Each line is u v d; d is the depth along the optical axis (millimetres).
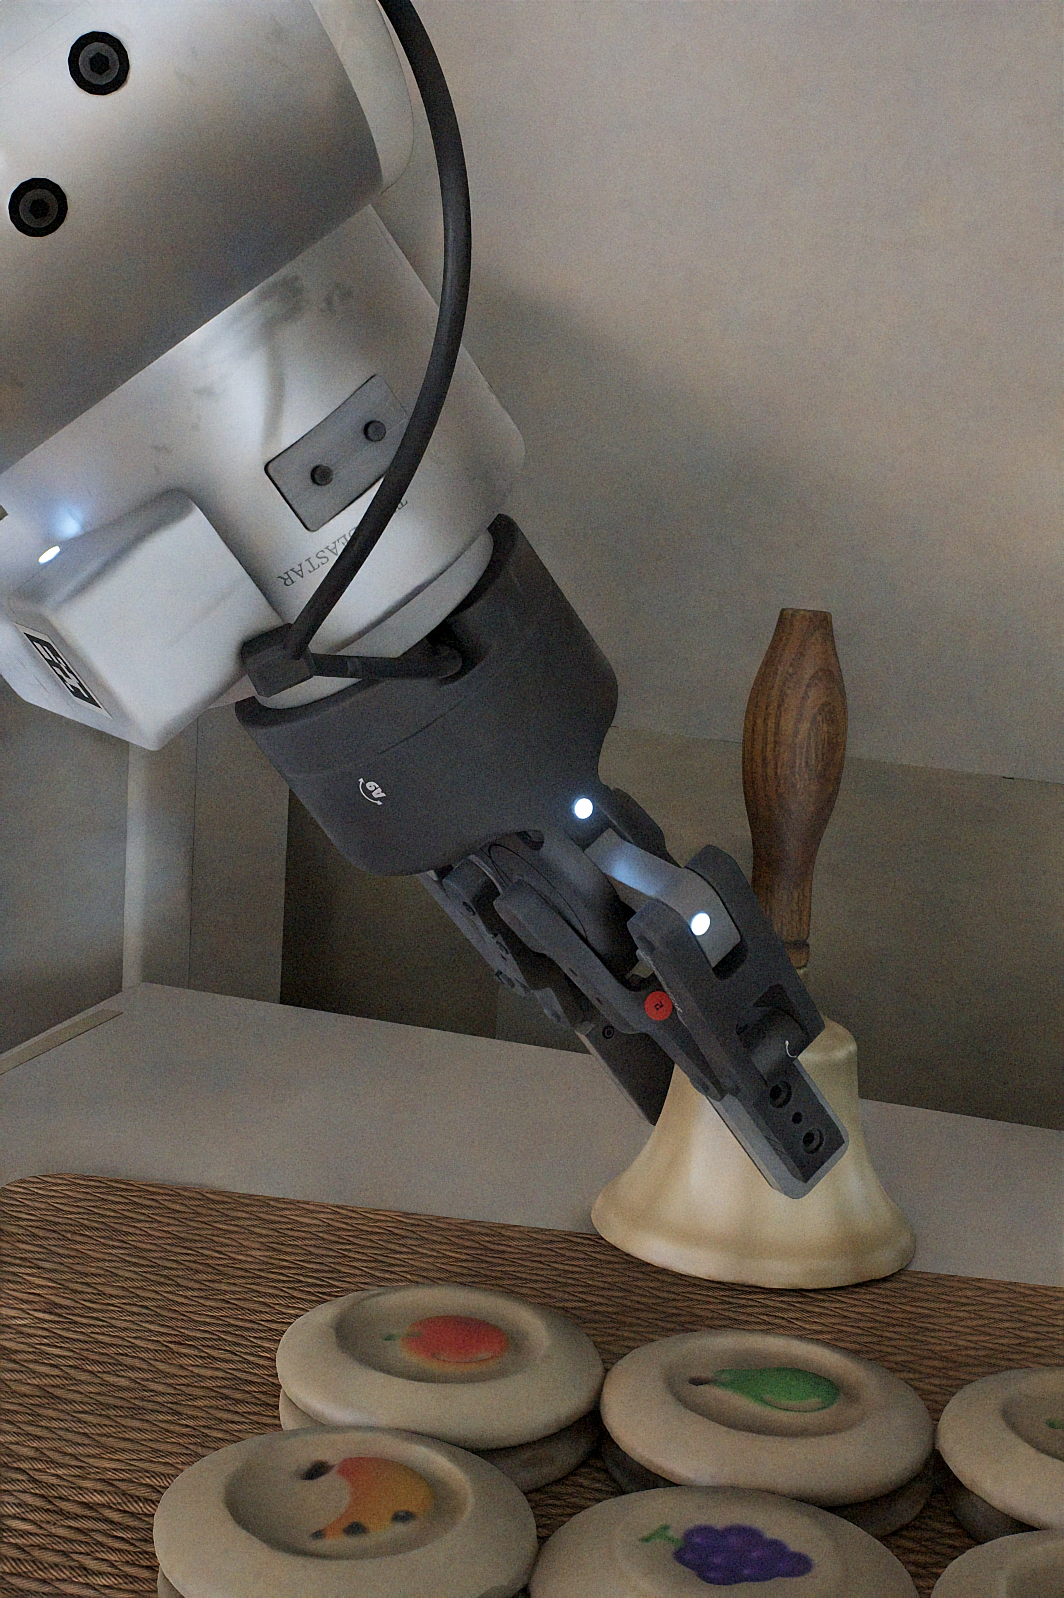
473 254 986
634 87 946
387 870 469
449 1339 431
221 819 906
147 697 401
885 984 964
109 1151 580
